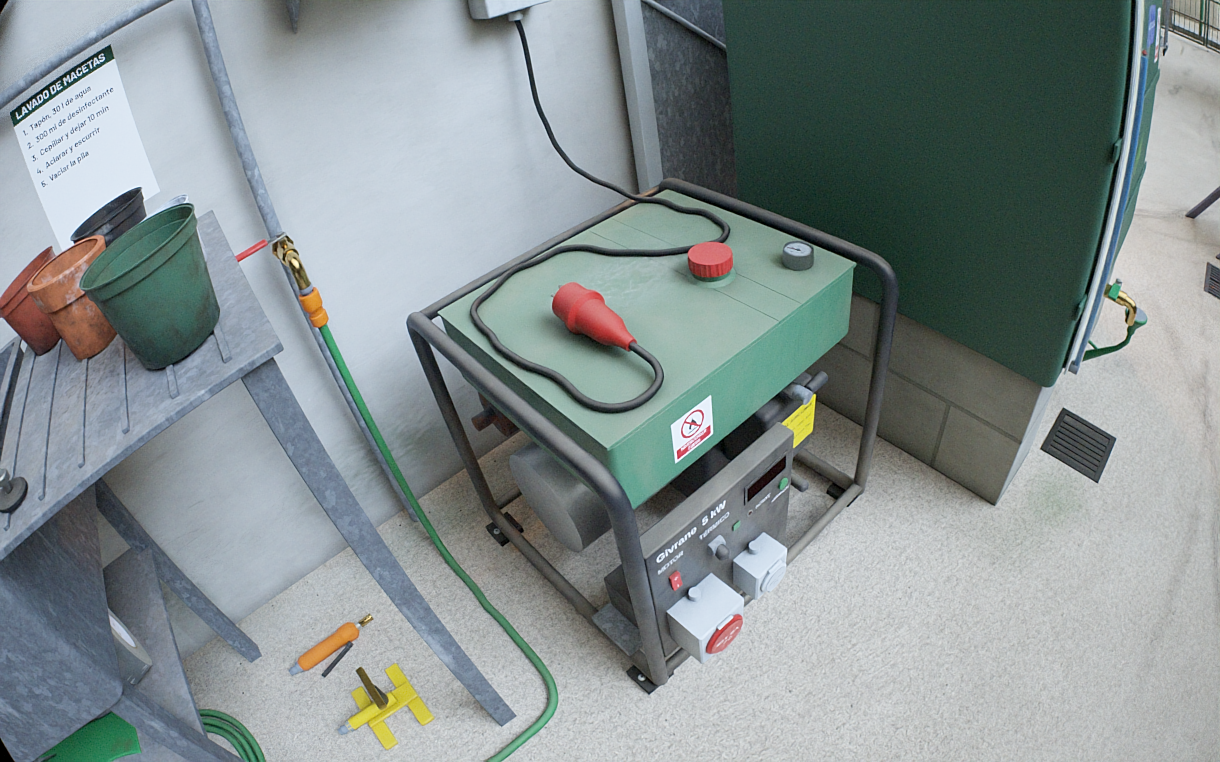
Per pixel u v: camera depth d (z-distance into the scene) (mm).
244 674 1121
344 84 944
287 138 920
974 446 1197
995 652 978
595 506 1080
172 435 977
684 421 821
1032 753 806
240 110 839
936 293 1077
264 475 1154
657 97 1353
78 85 599
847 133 1046
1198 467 1136
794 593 1166
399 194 1116
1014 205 857
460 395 1423
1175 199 2142
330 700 1079
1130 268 1778
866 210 1108
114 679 475
